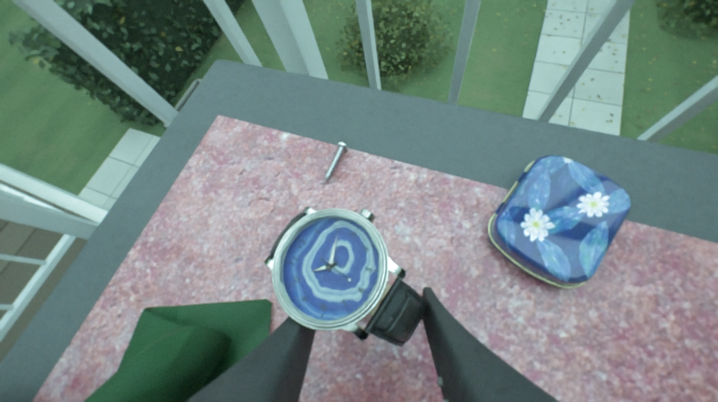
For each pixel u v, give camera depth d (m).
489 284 0.141
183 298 0.160
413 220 0.159
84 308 0.167
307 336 0.100
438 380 0.088
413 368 0.132
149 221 0.183
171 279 0.165
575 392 0.120
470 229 0.152
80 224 0.209
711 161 0.149
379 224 0.161
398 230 0.158
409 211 0.161
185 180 0.192
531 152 0.165
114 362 0.152
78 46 0.181
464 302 0.139
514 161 0.164
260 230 0.170
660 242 0.137
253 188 0.182
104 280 0.172
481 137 0.173
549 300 0.134
